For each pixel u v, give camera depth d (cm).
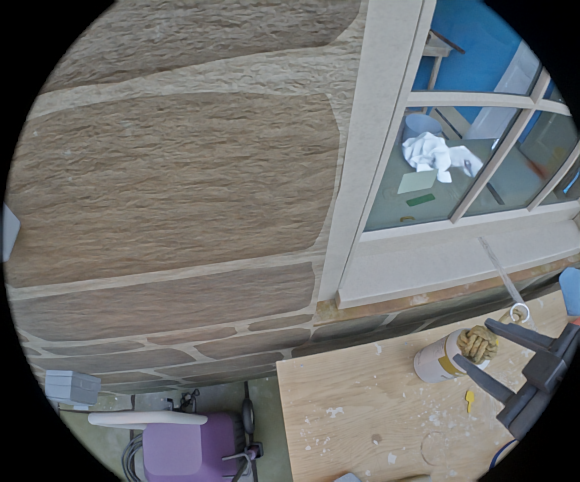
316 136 18.7
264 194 22.4
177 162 18.1
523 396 21.5
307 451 50.8
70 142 15.0
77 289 30.1
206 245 27.0
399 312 66.1
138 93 14.1
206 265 30.8
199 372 85.0
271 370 108.1
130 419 47.1
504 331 31.0
